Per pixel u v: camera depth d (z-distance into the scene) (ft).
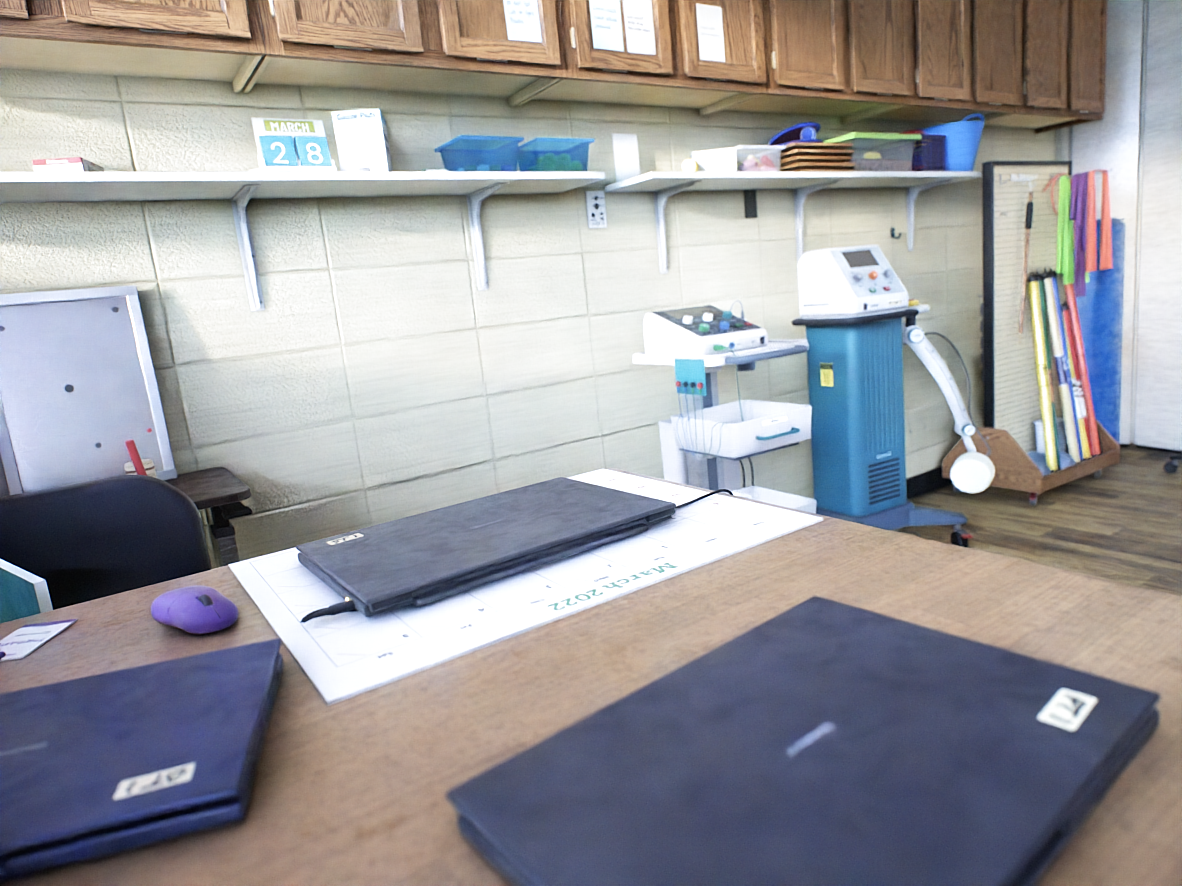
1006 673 1.525
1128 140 12.398
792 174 8.489
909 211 11.009
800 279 9.217
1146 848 1.149
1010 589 2.078
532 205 7.654
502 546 2.611
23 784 1.496
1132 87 12.226
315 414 6.681
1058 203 11.336
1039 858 1.118
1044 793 1.178
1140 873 1.105
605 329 8.292
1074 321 11.497
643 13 6.916
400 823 1.383
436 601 2.397
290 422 6.572
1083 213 10.911
